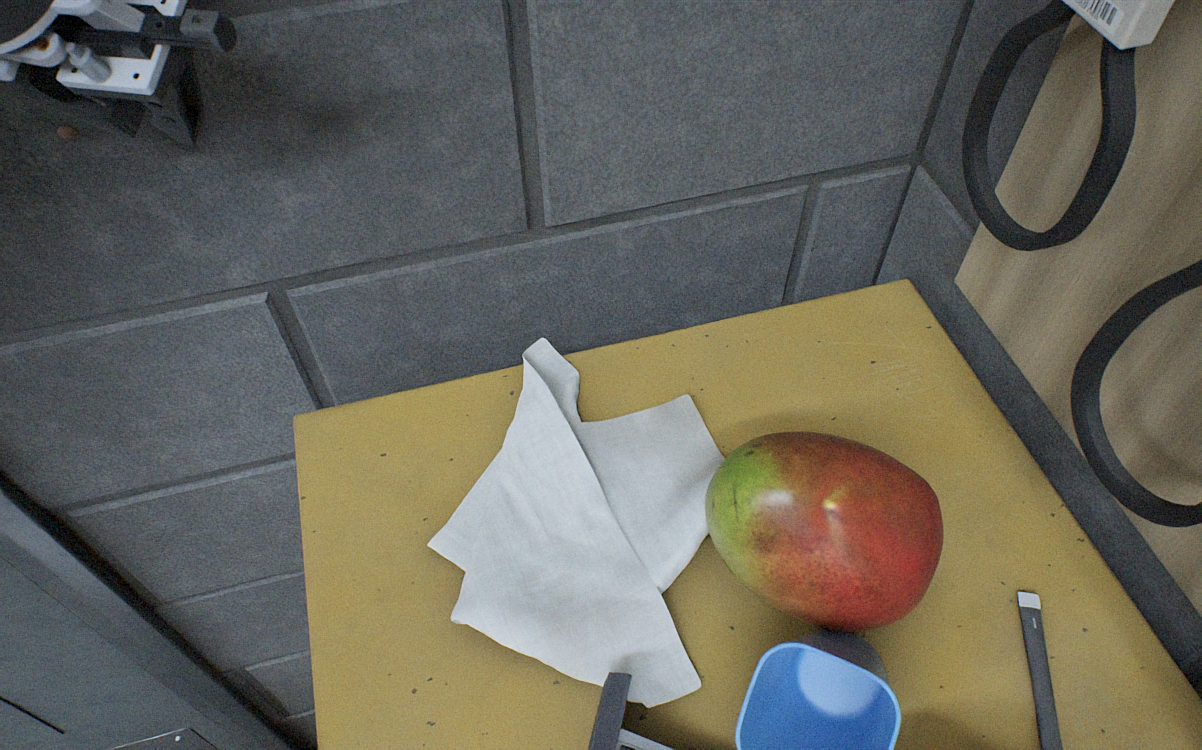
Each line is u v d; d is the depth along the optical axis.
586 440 0.574
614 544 0.525
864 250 0.737
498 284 0.652
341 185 0.546
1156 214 0.448
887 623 0.445
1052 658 0.488
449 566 0.529
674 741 0.464
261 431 0.708
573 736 0.467
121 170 0.498
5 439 0.638
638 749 0.427
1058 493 0.592
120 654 0.931
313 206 0.552
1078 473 0.568
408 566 0.529
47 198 0.499
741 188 0.649
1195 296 0.436
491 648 0.497
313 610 0.513
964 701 0.475
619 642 0.483
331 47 0.475
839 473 0.424
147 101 0.357
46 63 0.338
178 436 0.686
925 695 0.477
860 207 0.693
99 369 0.610
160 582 0.843
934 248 0.671
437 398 0.607
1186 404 0.457
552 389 0.603
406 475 0.569
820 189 0.670
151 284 0.566
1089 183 0.408
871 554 0.418
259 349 0.637
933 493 0.449
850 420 0.590
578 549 0.525
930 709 0.472
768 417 0.592
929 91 0.619
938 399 0.599
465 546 0.532
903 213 0.703
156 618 0.882
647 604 0.493
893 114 0.626
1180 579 0.488
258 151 0.512
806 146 0.627
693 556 0.530
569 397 0.592
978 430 0.583
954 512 0.546
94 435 0.660
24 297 0.547
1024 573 0.520
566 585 0.508
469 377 0.618
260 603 0.928
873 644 0.495
